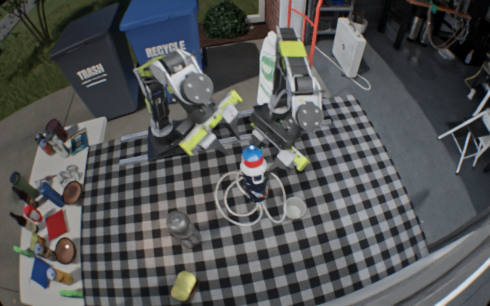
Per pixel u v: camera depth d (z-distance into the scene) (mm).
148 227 920
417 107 2431
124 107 2377
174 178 1038
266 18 3263
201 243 885
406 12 2513
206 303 759
